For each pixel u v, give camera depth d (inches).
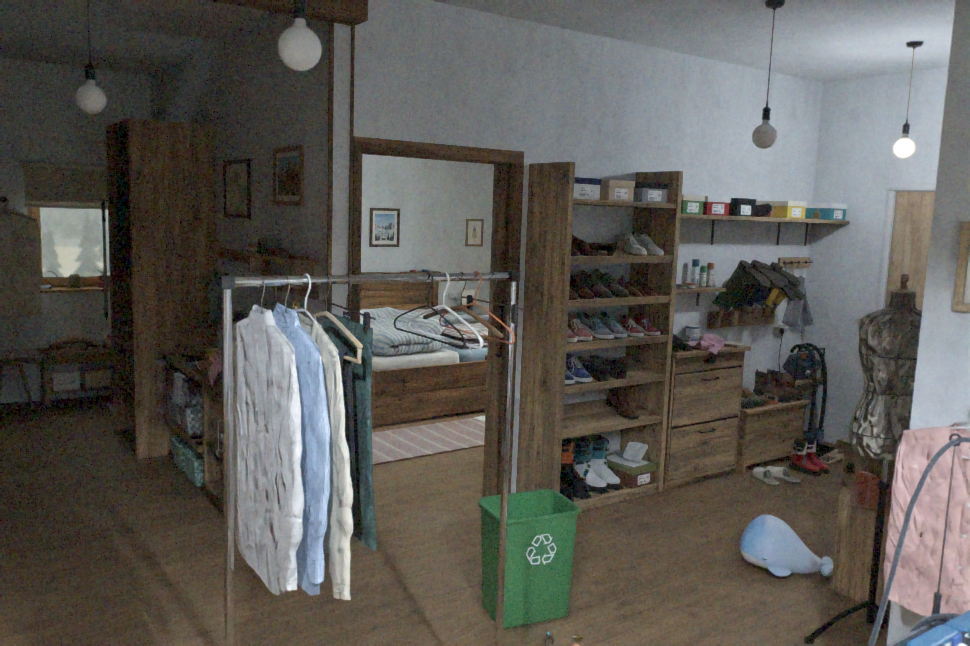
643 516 186.80
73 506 181.08
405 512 184.26
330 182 156.25
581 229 195.65
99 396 283.12
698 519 186.09
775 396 227.28
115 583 145.38
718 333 230.59
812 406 239.02
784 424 229.34
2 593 140.31
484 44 173.04
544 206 179.97
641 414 200.43
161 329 214.89
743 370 239.47
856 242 237.52
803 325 248.61
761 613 142.40
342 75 155.45
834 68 221.31
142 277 210.47
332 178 156.38
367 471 83.62
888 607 143.30
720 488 208.17
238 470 88.57
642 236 197.38
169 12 182.38
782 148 236.66
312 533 78.96
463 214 363.15
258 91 187.41
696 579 155.00
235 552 160.03
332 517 79.83
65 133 262.15
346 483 77.15
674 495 201.71
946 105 98.85
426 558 160.26
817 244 247.99
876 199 231.90
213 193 218.17
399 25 161.01
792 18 168.83
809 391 252.64
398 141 163.56
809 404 252.86
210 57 217.09
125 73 270.06
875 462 144.03
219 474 189.40
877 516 128.91
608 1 160.42
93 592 141.77
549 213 178.64
